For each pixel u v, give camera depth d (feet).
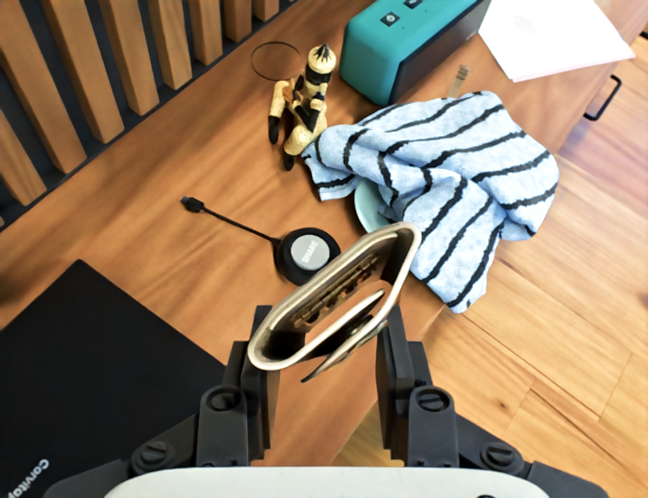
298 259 1.702
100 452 1.405
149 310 1.588
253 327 0.577
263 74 2.109
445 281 1.703
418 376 0.549
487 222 1.771
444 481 0.387
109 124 1.829
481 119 1.908
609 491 3.312
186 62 1.963
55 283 1.592
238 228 1.801
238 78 2.087
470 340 3.656
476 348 3.635
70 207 1.768
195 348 1.552
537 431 3.433
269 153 1.949
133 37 1.675
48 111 1.576
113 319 1.564
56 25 1.438
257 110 2.029
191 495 0.374
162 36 1.800
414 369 0.558
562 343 3.720
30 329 1.524
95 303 1.579
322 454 1.517
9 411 1.423
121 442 1.422
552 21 2.426
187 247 1.750
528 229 1.815
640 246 4.149
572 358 3.679
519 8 2.439
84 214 1.762
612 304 3.897
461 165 1.730
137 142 1.907
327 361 0.467
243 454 0.438
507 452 0.458
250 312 1.676
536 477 0.449
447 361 3.573
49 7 1.388
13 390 1.447
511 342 3.682
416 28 1.912
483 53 2.295
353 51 1.952
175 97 2.013
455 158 1.736
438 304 1.758
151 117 1.961
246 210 1.835
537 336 3.723
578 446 3.417
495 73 2.250
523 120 2.152
